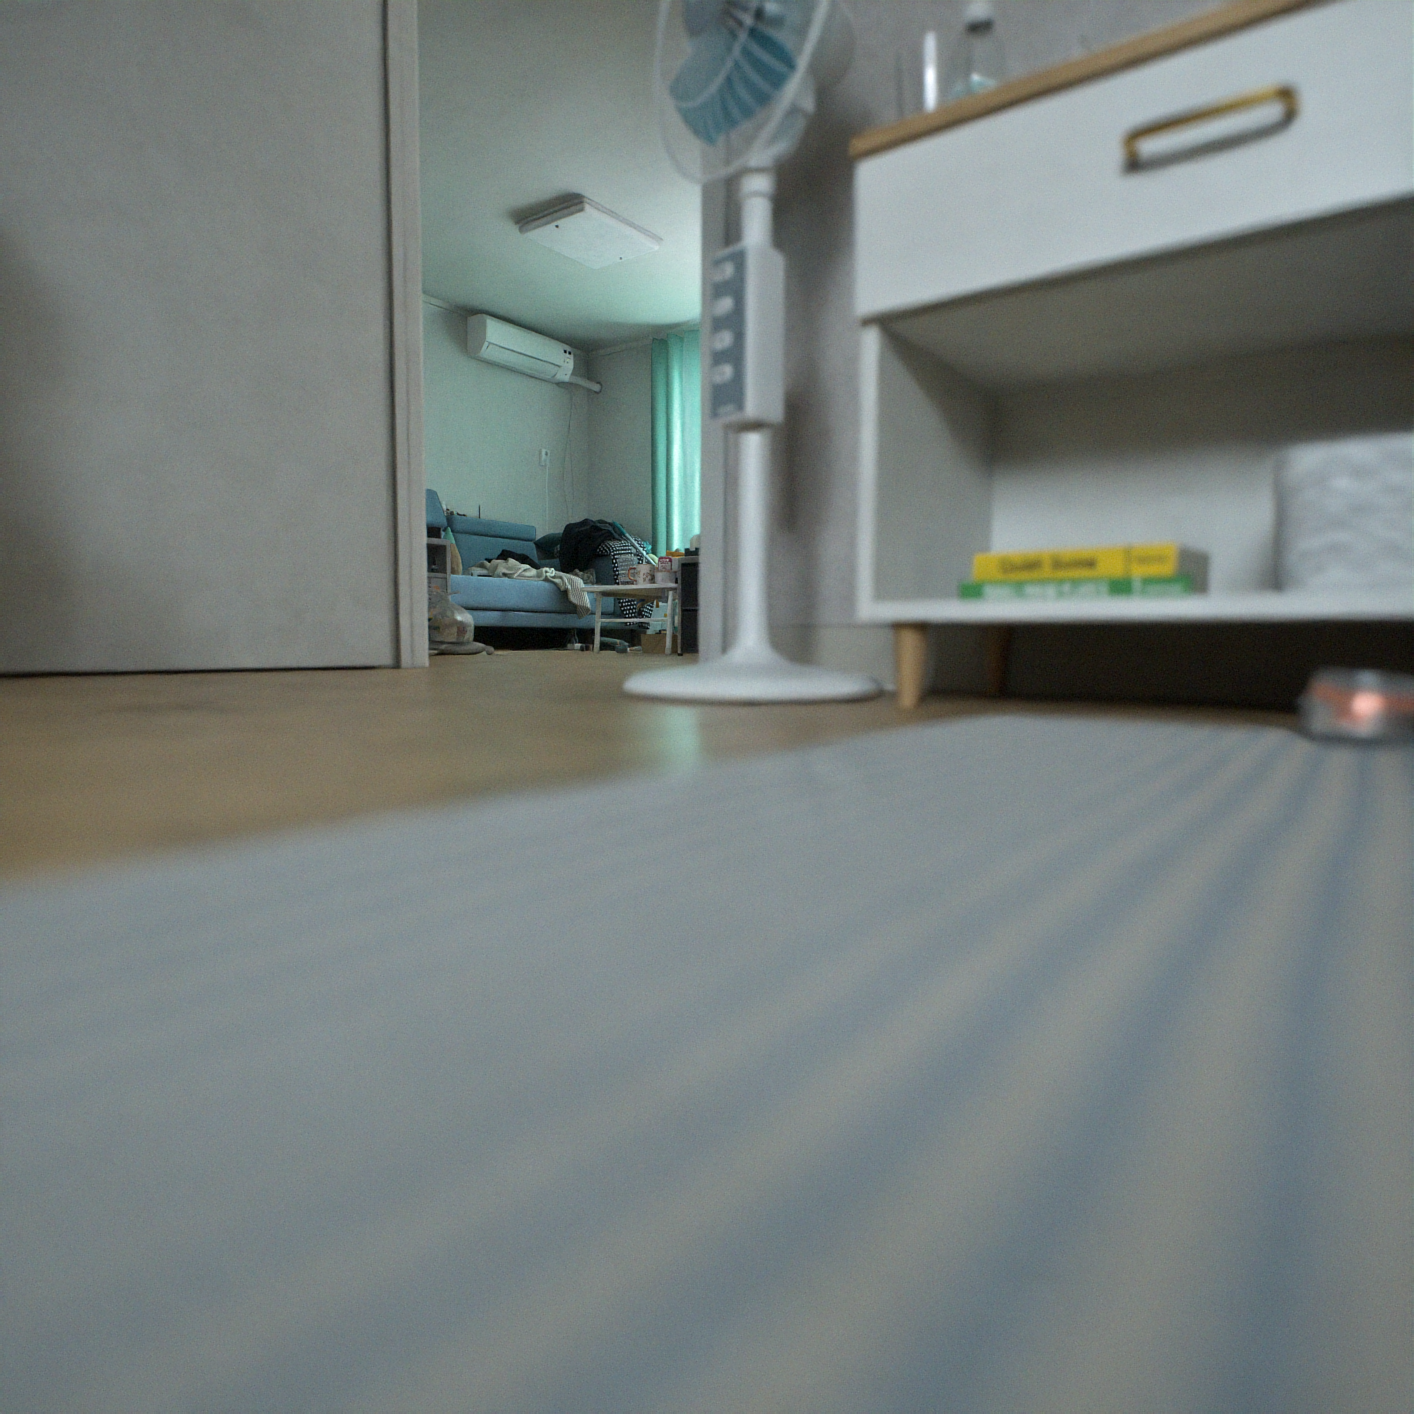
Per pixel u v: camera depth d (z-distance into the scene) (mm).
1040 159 796
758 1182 111
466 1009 163
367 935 203
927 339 964
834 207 1341
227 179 1719
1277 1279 95
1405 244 728
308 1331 87
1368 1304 91
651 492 6709
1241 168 709
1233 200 713
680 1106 129
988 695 1174
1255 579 1027
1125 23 1100
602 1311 90
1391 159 655
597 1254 98
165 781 440
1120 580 883
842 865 269
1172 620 856
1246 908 228
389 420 2057
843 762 480
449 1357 84
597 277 5684
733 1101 131
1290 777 451
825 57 1108
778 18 1086
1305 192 686
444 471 6194
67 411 1541
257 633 1807
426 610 2166
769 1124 125
